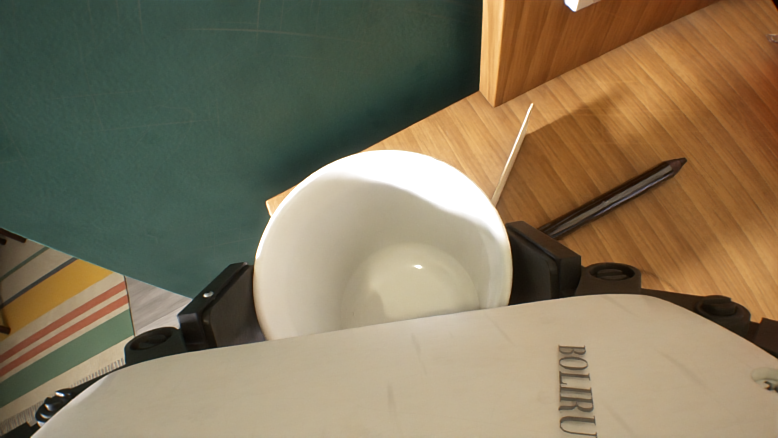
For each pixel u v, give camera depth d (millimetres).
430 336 53
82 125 172
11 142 158
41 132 163
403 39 219
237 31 172
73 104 161
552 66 232
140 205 235
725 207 194
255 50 185
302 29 186
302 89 218
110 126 180
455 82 272
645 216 202
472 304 190
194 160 226
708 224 193
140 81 169
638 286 73
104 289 1179
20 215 193
